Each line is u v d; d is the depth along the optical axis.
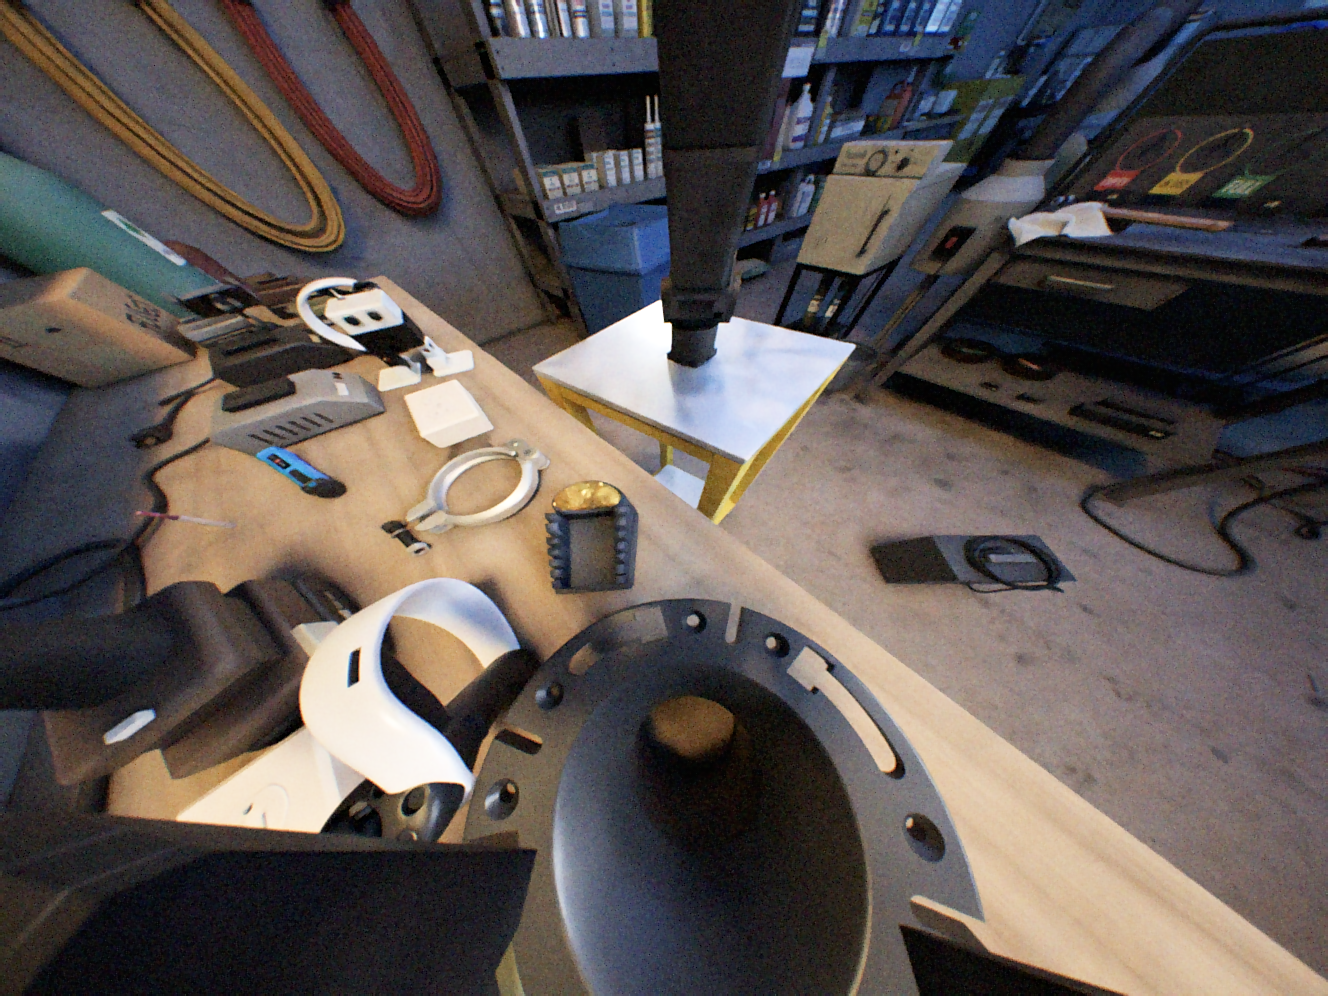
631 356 0.404
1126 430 1.049
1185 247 0.709
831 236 1.209
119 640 0.139
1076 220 0.800
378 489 0.311
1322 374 1.296
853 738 0.110
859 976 0.080
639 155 1.496
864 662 0.195
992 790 0.157
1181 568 0.982
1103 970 0.124
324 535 0.279
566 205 1.442
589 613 0.223
